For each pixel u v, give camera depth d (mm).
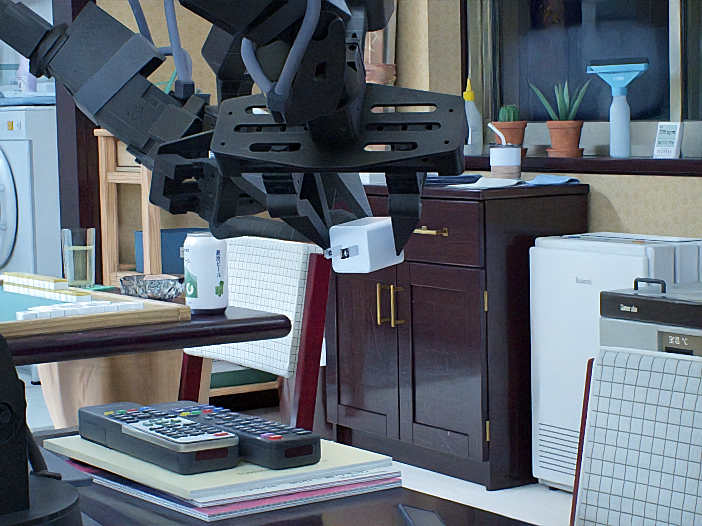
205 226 4989
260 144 1011
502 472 3948
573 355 3788
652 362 1539
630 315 3361
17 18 1233
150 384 3346
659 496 1512
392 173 1006
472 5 4643
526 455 3984
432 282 4037
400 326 4162
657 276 3597
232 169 1024
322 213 1079
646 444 1531
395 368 4192
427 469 4182
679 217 3827
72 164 4776
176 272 4653
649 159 3869
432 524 1210
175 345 2444
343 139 997
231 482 1316
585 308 3743
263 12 893
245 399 5088
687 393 1501
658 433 1521
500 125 4354
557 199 3989
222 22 860
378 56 4592
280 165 999
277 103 924
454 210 3946
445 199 3995
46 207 5651
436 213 4006
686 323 3231
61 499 773
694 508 1479
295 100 940
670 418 1512
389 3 1041
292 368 2929
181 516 1285
